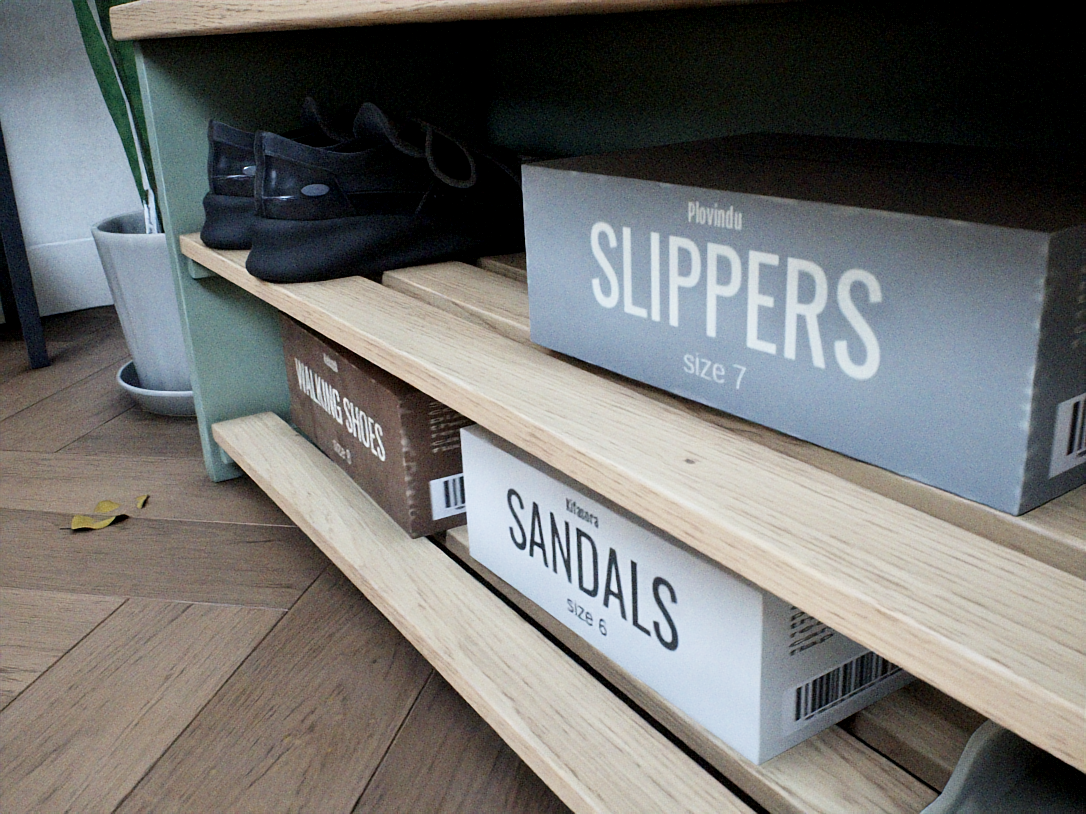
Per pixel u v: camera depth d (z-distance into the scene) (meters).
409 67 1.066
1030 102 0.597
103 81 1.179
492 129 1.119
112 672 0.763
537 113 1.037
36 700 0.734
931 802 0.506
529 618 0.804
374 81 1.051
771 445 0.465
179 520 1.001
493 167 0.836
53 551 0.952
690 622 0.556
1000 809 0.478
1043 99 0.590
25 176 1.729
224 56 0.971
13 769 0.663
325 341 0.899
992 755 0.474
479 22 1.093
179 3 0.740
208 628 0.814
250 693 0.731
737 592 0.517
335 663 0.760
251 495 1.047
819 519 0.374
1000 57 0.606
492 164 0.839
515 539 0.700
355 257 0.783
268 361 1.072
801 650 0.531
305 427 1.011
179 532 0.977
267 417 1.067
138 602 0.858
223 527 0.982
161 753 0.674
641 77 0.888
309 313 0.717
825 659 0.545
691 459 0.430
